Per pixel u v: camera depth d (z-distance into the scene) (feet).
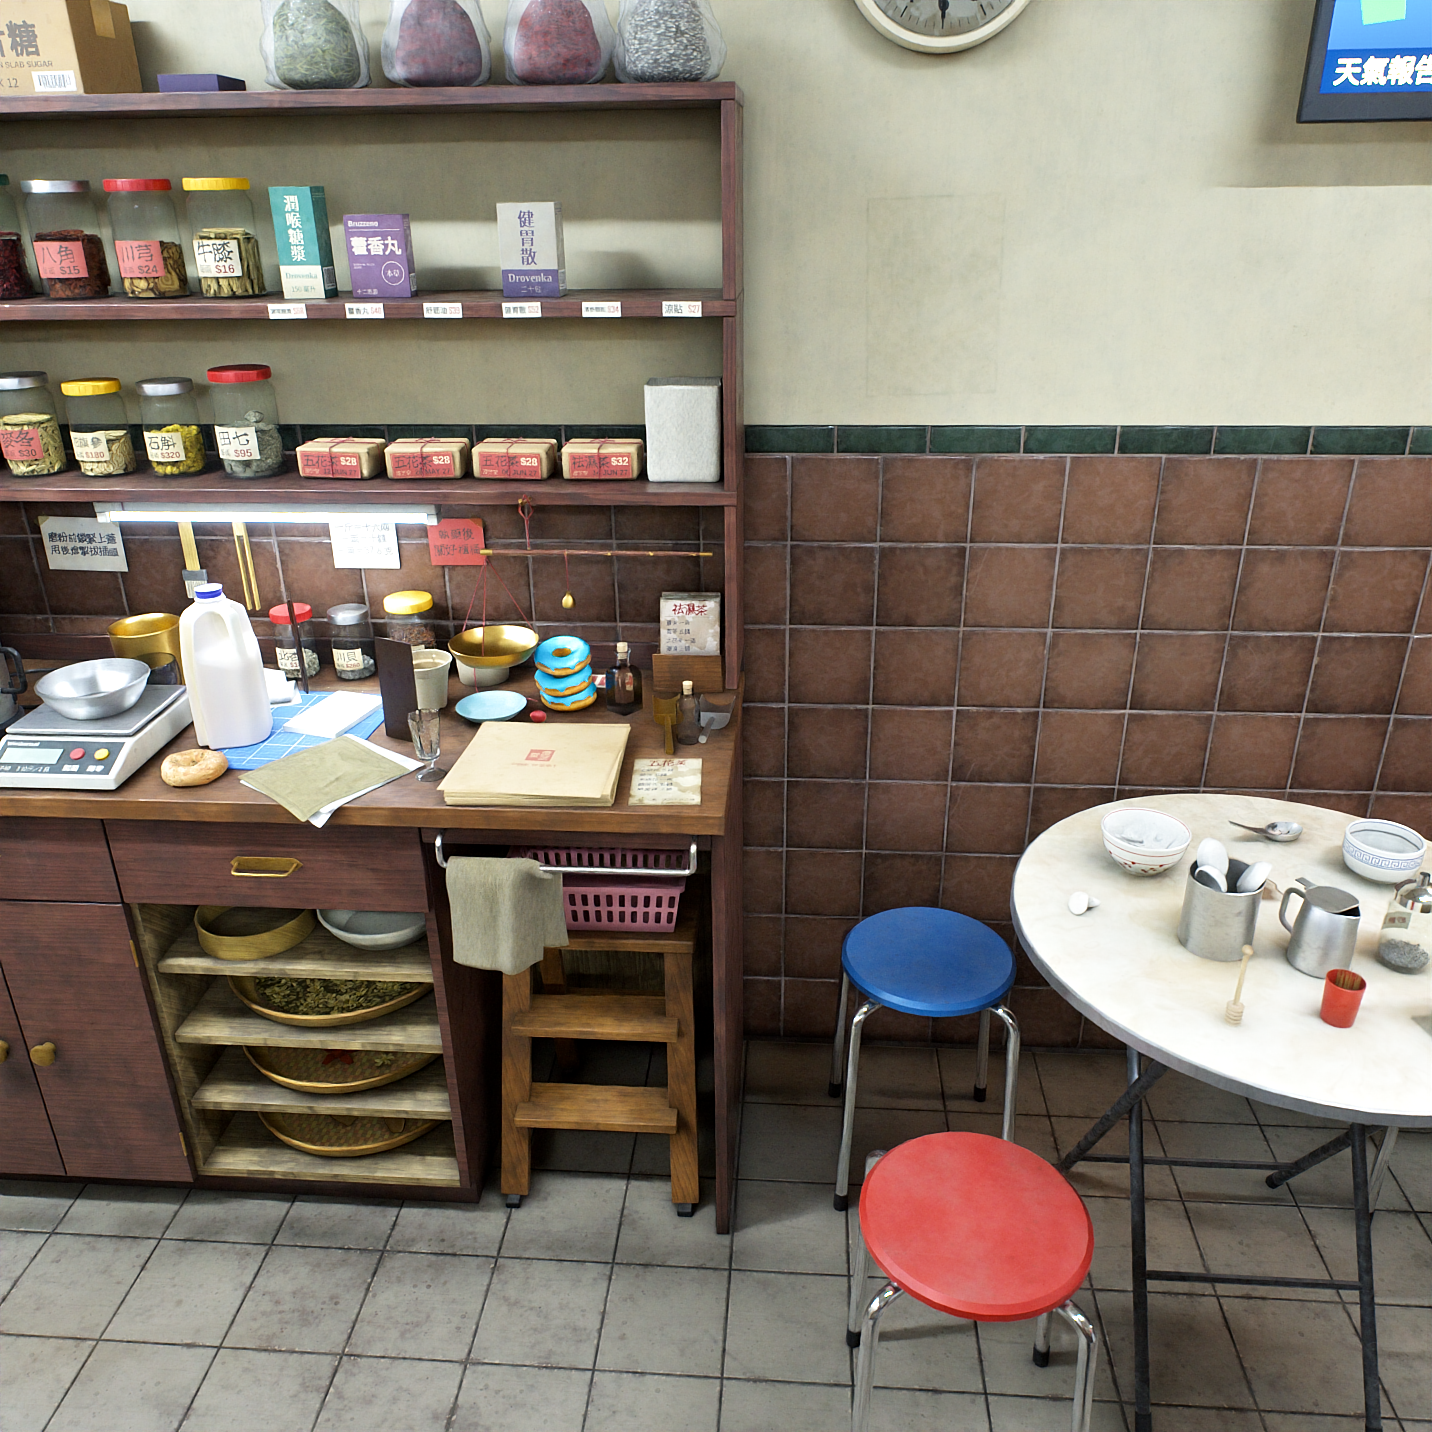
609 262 6.296
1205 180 5.925
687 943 6.507
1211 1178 7.163
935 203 6.060
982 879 7.672
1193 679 7.006
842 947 6.895
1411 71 5.316
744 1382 5.990
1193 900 5.114
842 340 6.369
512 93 5.348
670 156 6.063
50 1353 6.189
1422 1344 6.135
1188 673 6.993
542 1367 6.080
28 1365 6.127
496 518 6.921
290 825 5.827
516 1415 5.845
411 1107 6.681
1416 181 5.857
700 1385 5.978
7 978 6.362
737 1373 6.035
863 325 6.330
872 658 7.111
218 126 6.166
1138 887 5.668
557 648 6.634
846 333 6.353
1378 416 6.323
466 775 5.779
